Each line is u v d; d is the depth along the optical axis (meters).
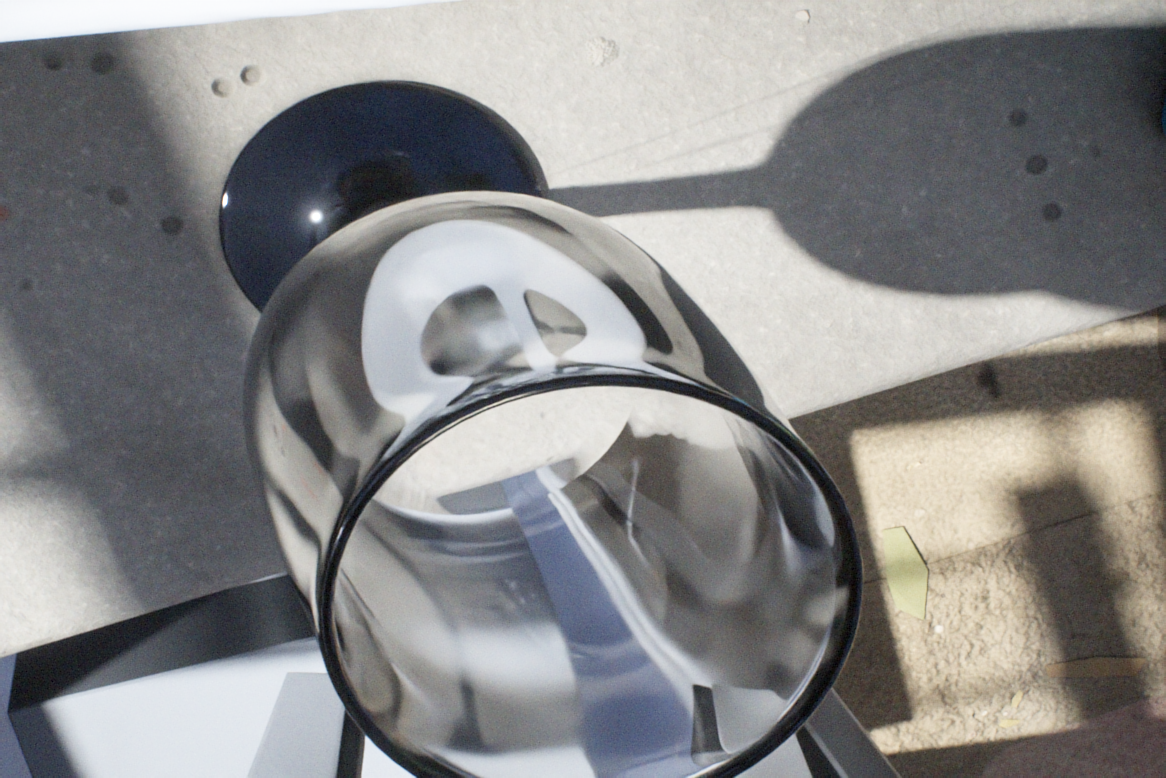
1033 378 1.385
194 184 0.419
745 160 0.434
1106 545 1.426
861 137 0.437
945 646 1.430
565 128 0.427
